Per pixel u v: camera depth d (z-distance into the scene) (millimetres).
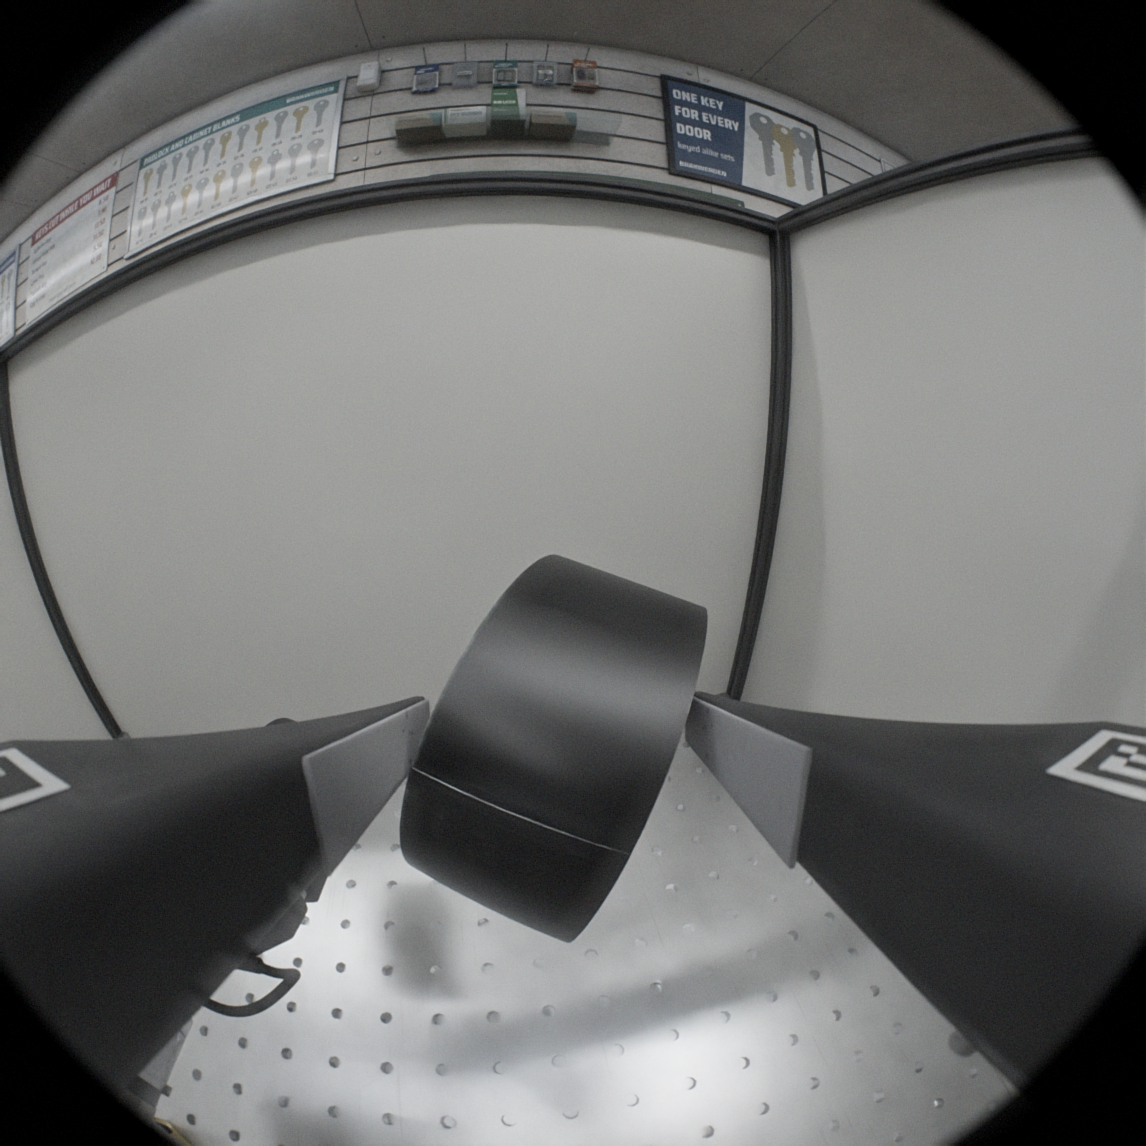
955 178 134
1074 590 146
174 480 358
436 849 83
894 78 386
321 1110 117
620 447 456
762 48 480
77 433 287
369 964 270
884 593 342
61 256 458
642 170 816
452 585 485
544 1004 251
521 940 314
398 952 288
